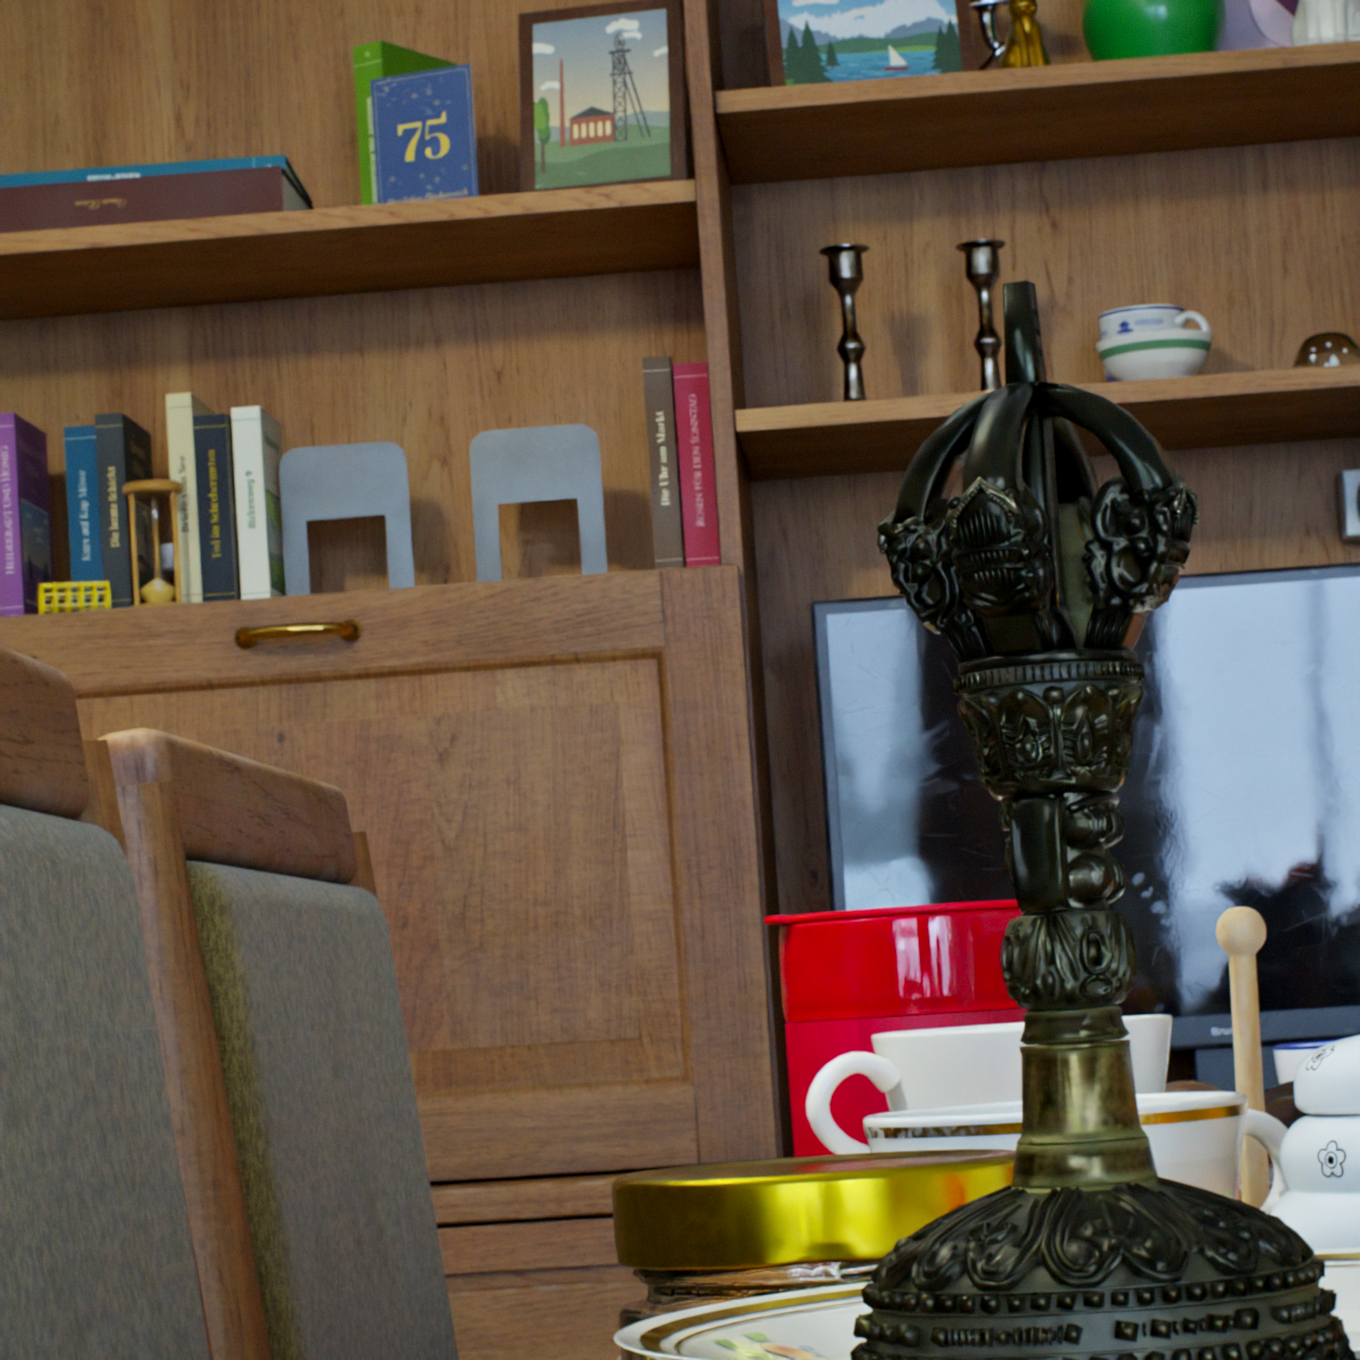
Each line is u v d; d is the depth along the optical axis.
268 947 1.179
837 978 1.195
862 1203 0.691
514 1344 3.263
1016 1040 1.026
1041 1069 0.448
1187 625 3.502
